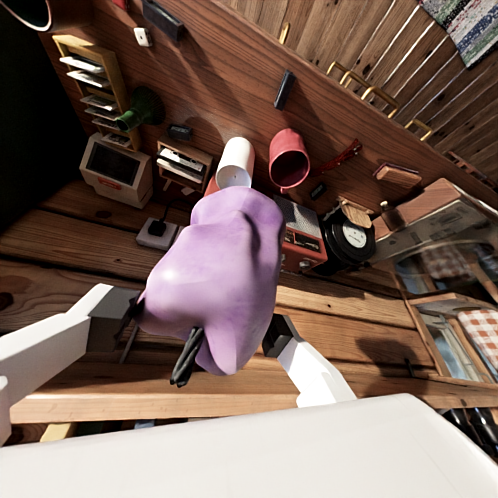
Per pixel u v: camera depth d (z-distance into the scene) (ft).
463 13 1.888
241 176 1.052
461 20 1.927
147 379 0.694
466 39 2.037
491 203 1.419
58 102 1.210
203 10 0.707
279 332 0.259
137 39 0.792
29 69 1.008
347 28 2.049
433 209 1.216
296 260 1.342
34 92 1.061
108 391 0.513
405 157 1.154
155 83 0.925
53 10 0.586
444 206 1.181
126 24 0.756
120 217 1.486
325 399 0.198
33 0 0.647
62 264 1.164
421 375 1.846
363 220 1.492
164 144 1.093
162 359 1.087
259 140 1.137
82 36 0.798
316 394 0.209
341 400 0.191
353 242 1.431
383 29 2.033
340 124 1.019
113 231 1.398
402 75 2.349
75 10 0.656
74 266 1.183
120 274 1.263
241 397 0.608
